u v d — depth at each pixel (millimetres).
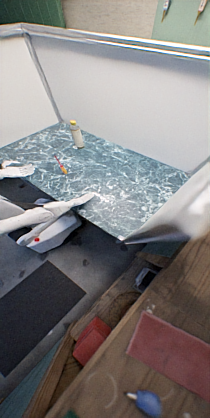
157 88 599
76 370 739
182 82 534
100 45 584
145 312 400
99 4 768
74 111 1030
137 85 634
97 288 1158
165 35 709
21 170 714
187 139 716
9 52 738
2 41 695
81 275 1210
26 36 723
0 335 1001
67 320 1049
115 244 1351
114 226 713
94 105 875
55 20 846
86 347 735
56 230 1053
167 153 868
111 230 702
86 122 1058
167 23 673
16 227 523
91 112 940
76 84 818
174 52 466
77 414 308
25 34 716
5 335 1001
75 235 1328
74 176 897
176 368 342
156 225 150
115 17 775
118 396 321
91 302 1108
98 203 787
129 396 315
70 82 830
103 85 728
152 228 169
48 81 924
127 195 816
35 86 925
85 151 1028
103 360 352
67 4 847
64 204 657
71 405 314
